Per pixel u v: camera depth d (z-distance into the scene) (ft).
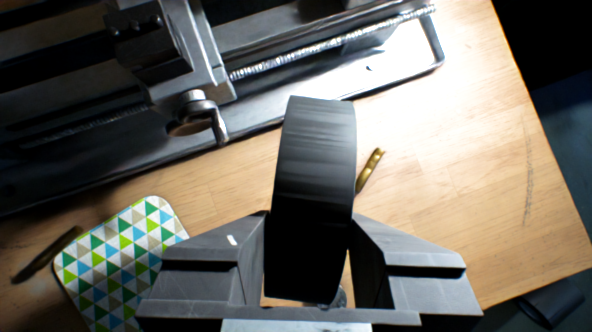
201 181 1.286
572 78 4.179
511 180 1.343
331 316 0.281
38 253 1.240
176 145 1.279
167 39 0.703
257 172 1.299
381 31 1.207
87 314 1.223
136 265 1.243
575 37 3.023
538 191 1.345
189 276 0.325
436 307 0.299
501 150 1.350
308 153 0.570
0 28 1.279
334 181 0.554
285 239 0.557
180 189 1.280
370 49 1.343
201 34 0.914
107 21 0.700
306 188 0.552
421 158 1.333
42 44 0.938
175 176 1.283
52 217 1.252
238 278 0.344
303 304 1.270
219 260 0.332
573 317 3.959
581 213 4.057
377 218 1.307
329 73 1.328
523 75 3.737
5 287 1.226
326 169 0.560
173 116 0.994
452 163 1.337
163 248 1.252
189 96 0.833
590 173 4.099
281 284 0.608
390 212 1.311
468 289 0.313
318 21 0.983
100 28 0.949
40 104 0.926
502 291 1.308
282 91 1.314
